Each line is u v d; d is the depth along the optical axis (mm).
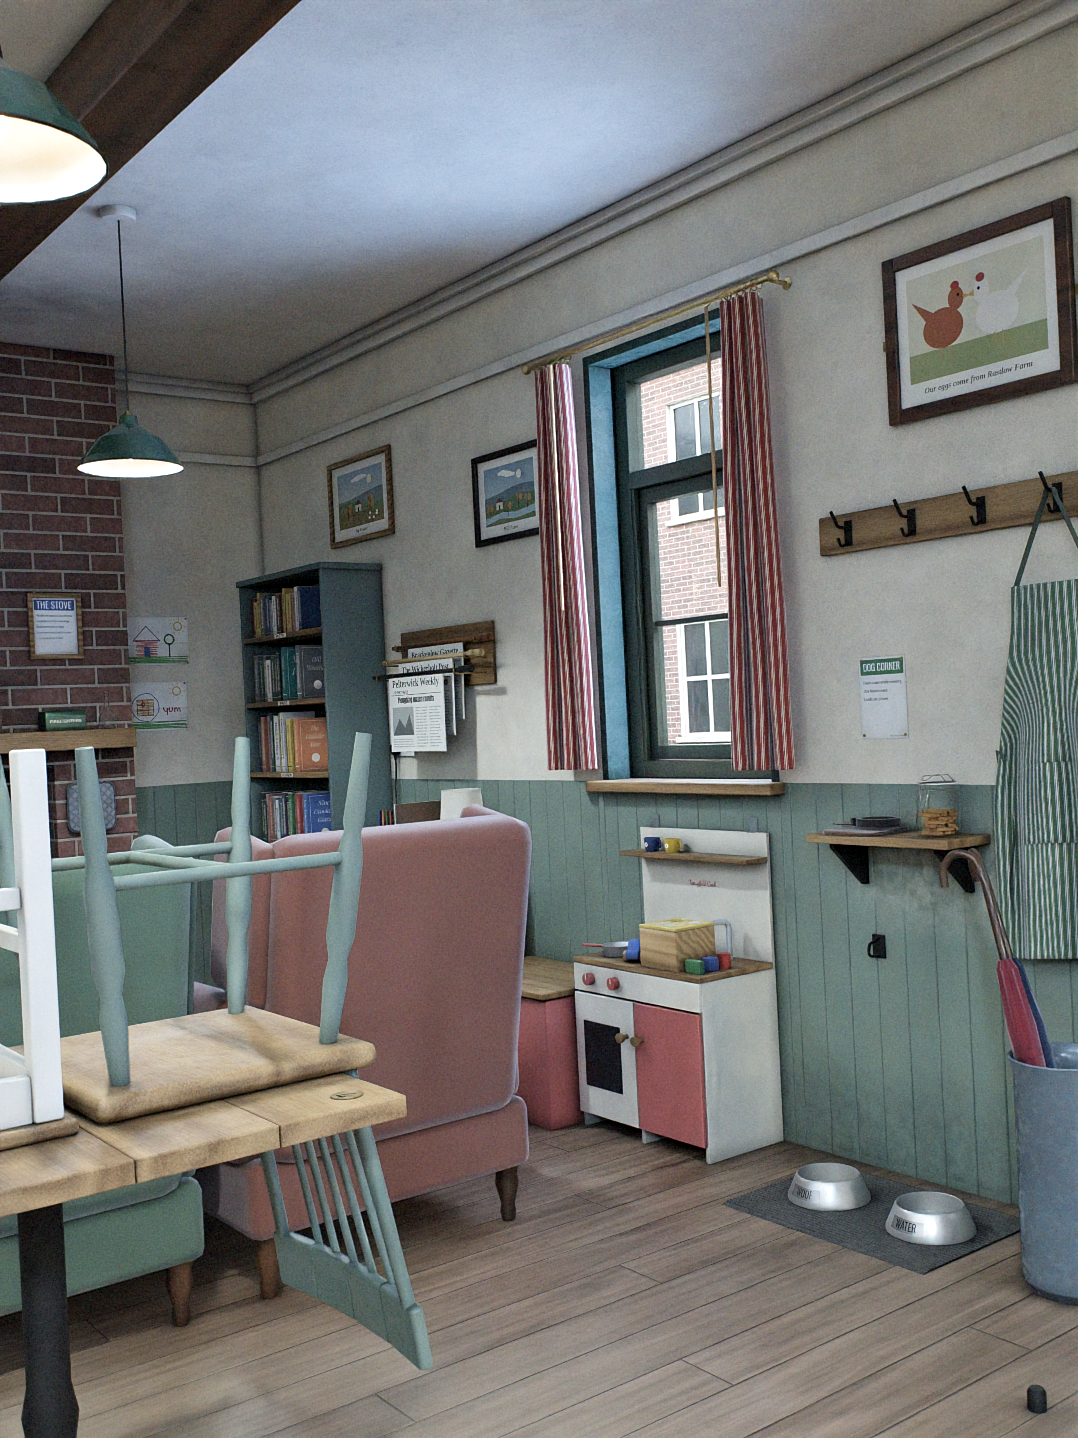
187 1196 2846
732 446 3782
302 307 5104
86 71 3037
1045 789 3112
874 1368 2541
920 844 3282
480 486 4921
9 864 1956
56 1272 1799
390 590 5441
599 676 4453
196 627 6104
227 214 4151
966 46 3245
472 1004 3195
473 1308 2886
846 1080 3712
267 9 2652
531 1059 4156
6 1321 2936
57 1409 1789
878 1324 2720
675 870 4186
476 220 4303
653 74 3375
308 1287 2184
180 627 6058
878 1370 2533
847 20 3155
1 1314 2625
